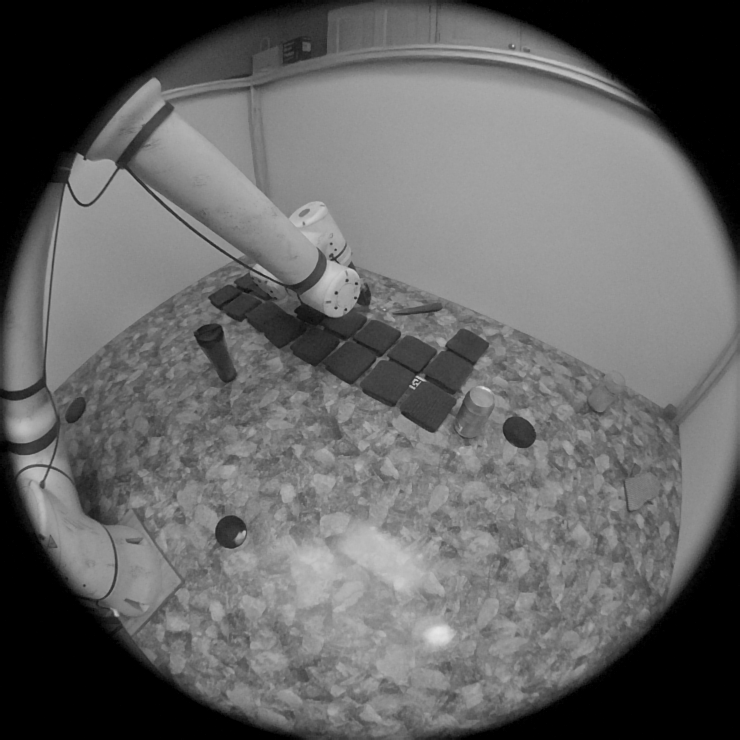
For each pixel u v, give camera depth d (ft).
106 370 2.349
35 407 0.760
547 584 1.291
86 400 2.058
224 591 1.244
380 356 2.562
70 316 2.057
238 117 2.634
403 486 1.790
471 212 2.426
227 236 1.093
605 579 1.226
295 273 1.466
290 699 0.819
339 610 1.251
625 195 1.476
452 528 1.596
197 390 2.247
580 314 2.370
